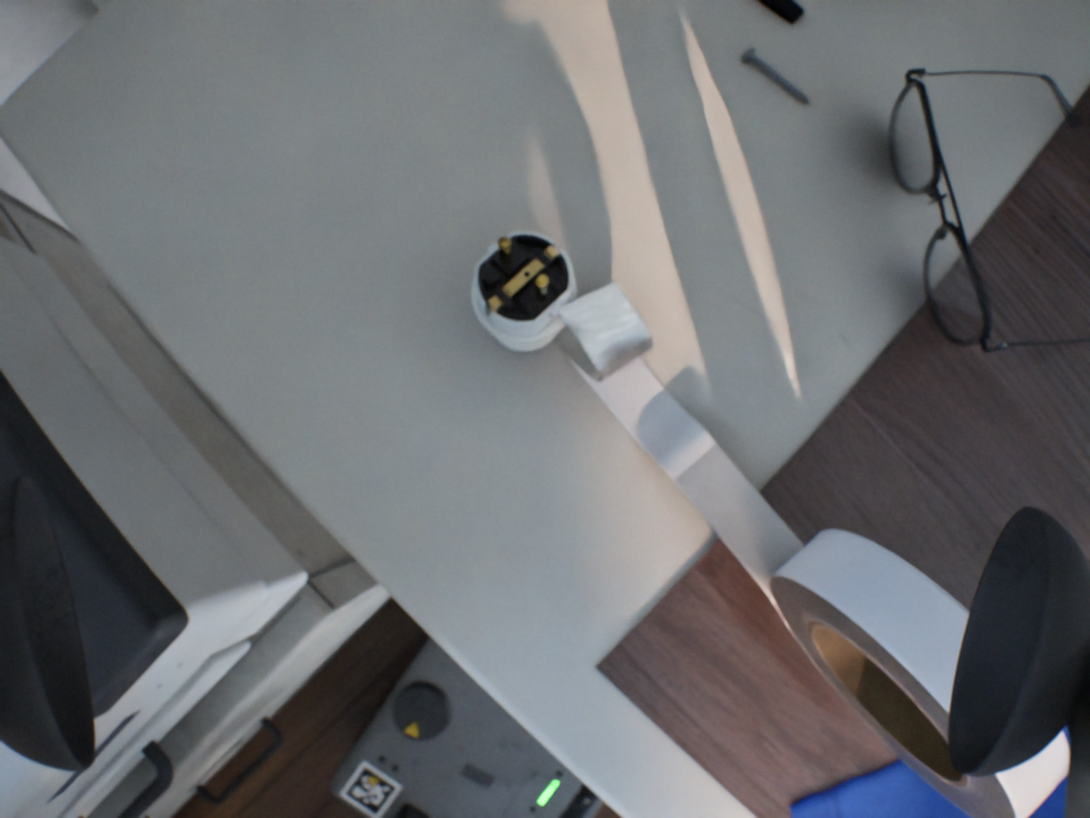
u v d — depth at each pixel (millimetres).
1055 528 80
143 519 276
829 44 330
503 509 296
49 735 65
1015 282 316
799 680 289
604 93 322
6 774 231
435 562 293
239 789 962
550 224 312
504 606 291
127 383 387
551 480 298
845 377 308
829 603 206
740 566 295
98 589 224
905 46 332
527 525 296
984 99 330
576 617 292
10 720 63
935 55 332
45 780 238
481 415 301
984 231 318
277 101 317
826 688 289
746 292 311
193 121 315
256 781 965
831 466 301
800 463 301
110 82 317
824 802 281
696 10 330
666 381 305
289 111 316
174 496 323
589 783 284
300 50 321
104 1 384
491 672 288
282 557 385
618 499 298
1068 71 336
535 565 294
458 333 305
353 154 314
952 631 179
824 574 215
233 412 298
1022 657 95
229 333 302
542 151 317
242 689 396
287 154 313
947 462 303
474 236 311
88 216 307
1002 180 324
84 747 82
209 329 302
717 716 287
